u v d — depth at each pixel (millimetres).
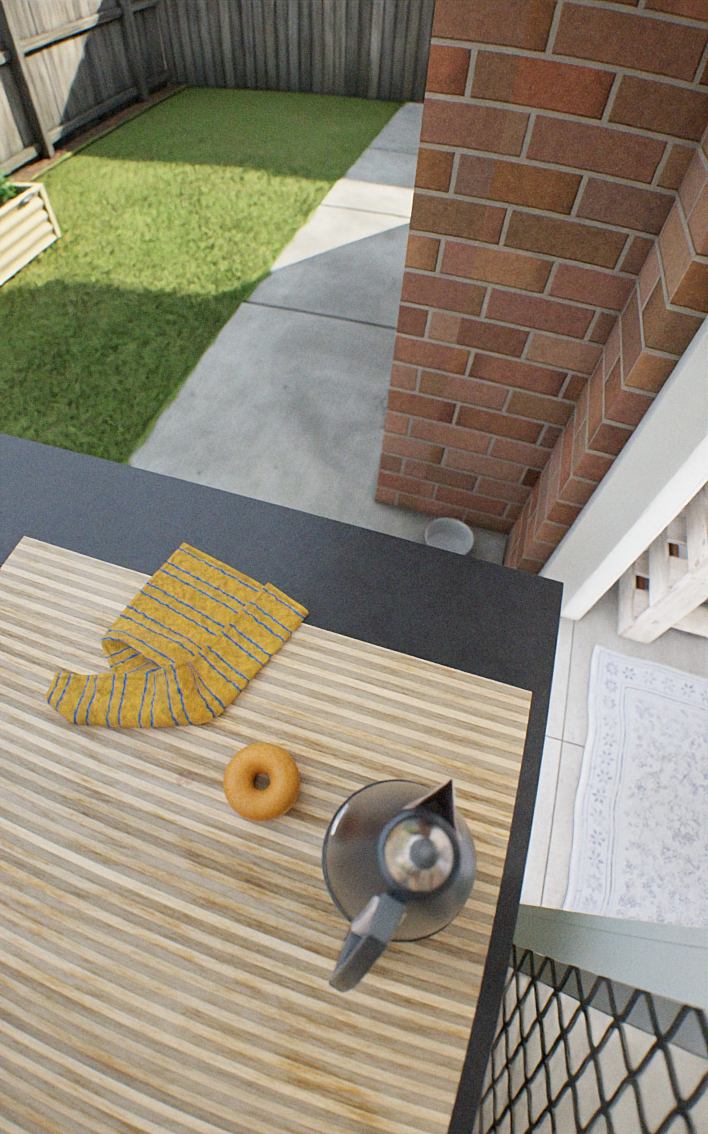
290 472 1935
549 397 1287
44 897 572
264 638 742
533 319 1131
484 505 1701
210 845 608
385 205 3119
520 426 1392
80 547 834
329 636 753
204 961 544
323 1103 474
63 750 664
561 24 686
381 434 2040
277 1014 518
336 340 2357
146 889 581
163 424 2068
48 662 727
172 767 656
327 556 827
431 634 758
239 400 2141
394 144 3722
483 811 630
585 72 731
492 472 1568
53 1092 469
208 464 1955
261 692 709
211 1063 492
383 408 2119
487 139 865
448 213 999
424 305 1188
